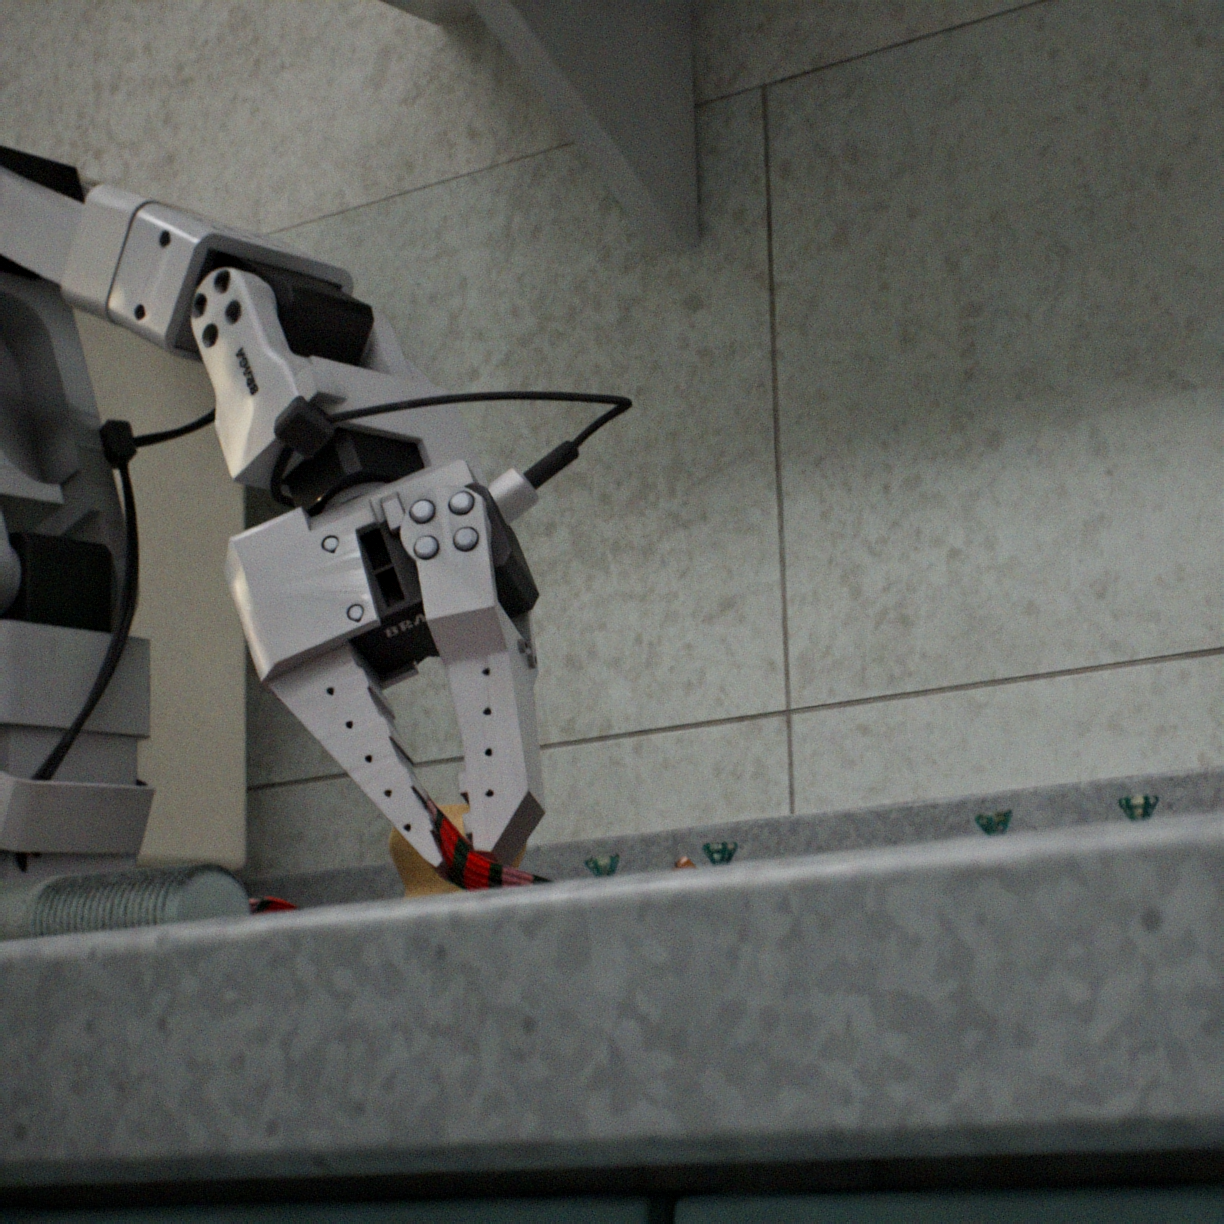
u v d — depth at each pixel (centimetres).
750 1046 28.9
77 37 132.1
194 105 126.6
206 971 33.7
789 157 106.3
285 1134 32.6
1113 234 97.5
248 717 119.5
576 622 109.5
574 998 30.4
